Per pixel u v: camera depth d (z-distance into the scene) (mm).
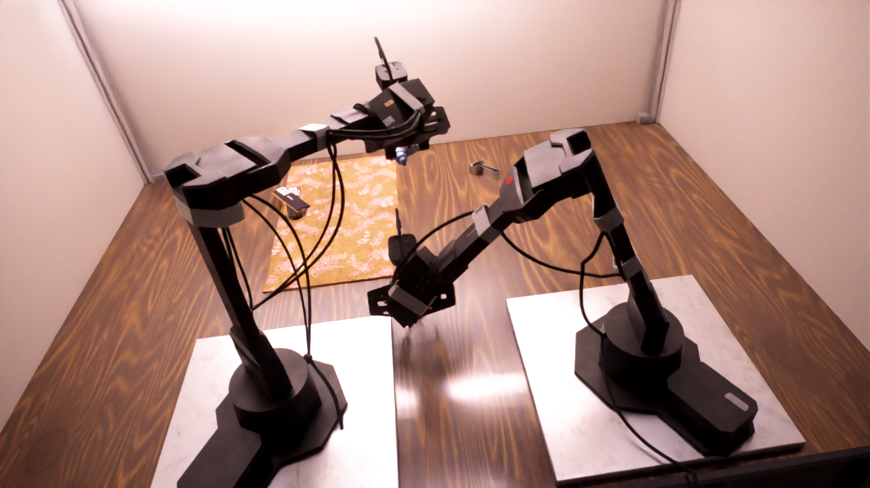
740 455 777
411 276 781
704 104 1330
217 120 1470
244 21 1320
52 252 1108
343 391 899
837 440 790
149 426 902
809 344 930
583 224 1240
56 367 1020
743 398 780
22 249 1022
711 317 974
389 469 796
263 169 626
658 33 1450
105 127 1365
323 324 1034
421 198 1372
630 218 1244
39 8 1152
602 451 792
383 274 1152
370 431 847
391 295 793
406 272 782
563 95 1534
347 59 1406
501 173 1435
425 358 973
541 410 854
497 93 1510
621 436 808
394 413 870
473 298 1082
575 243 1190
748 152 1178
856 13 844
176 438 862
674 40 1433
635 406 835
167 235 1331
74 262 1176
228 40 1343
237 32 1334
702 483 815
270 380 774
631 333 855
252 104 1453
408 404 901
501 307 1057
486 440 839
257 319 1081
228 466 758
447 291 928
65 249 1151
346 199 1387
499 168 1455
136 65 1355
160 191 1499
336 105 1481
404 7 1341
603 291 1046
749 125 1162
